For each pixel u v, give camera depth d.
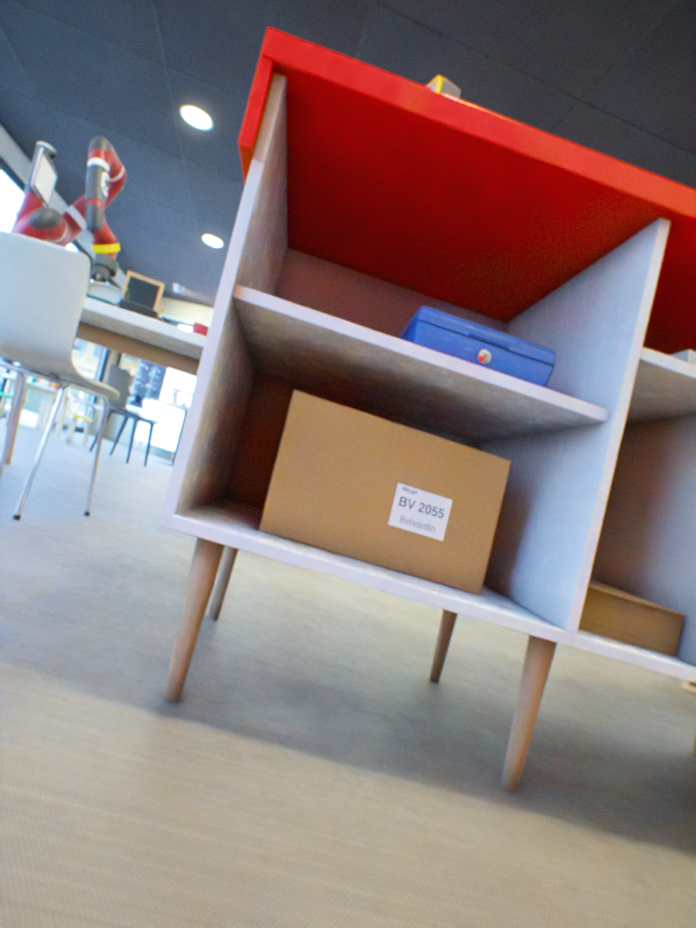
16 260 1.780
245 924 0.493
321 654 1.338
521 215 0.991
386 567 0.954
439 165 0.922
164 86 3.985
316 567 0.822
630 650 0.868
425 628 2.024
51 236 2.598
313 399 0.939
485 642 2.108
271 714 0.929
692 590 0.971
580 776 1.074
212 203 5.639
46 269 1.778
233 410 1.179
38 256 1.771
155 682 0.915
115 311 2.271
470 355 0.937
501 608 0.895
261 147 0.821
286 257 1.451
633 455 1.236
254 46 3.334
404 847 0.676
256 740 0.826
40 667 0.846
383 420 0.954
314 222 1.264
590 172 0.845
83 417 6.257
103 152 2.642
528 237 1.054
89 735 0.708
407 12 2.788
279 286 1.448
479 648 1.966
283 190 1.106
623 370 0.878
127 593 1.347
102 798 0.599
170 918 0.476
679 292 1.083
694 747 1.467
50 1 3.488
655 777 1.198
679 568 1.014
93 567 1.482
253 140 0.799
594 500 0.868
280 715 0.935
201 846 0.572
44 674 0.828
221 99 3.932
